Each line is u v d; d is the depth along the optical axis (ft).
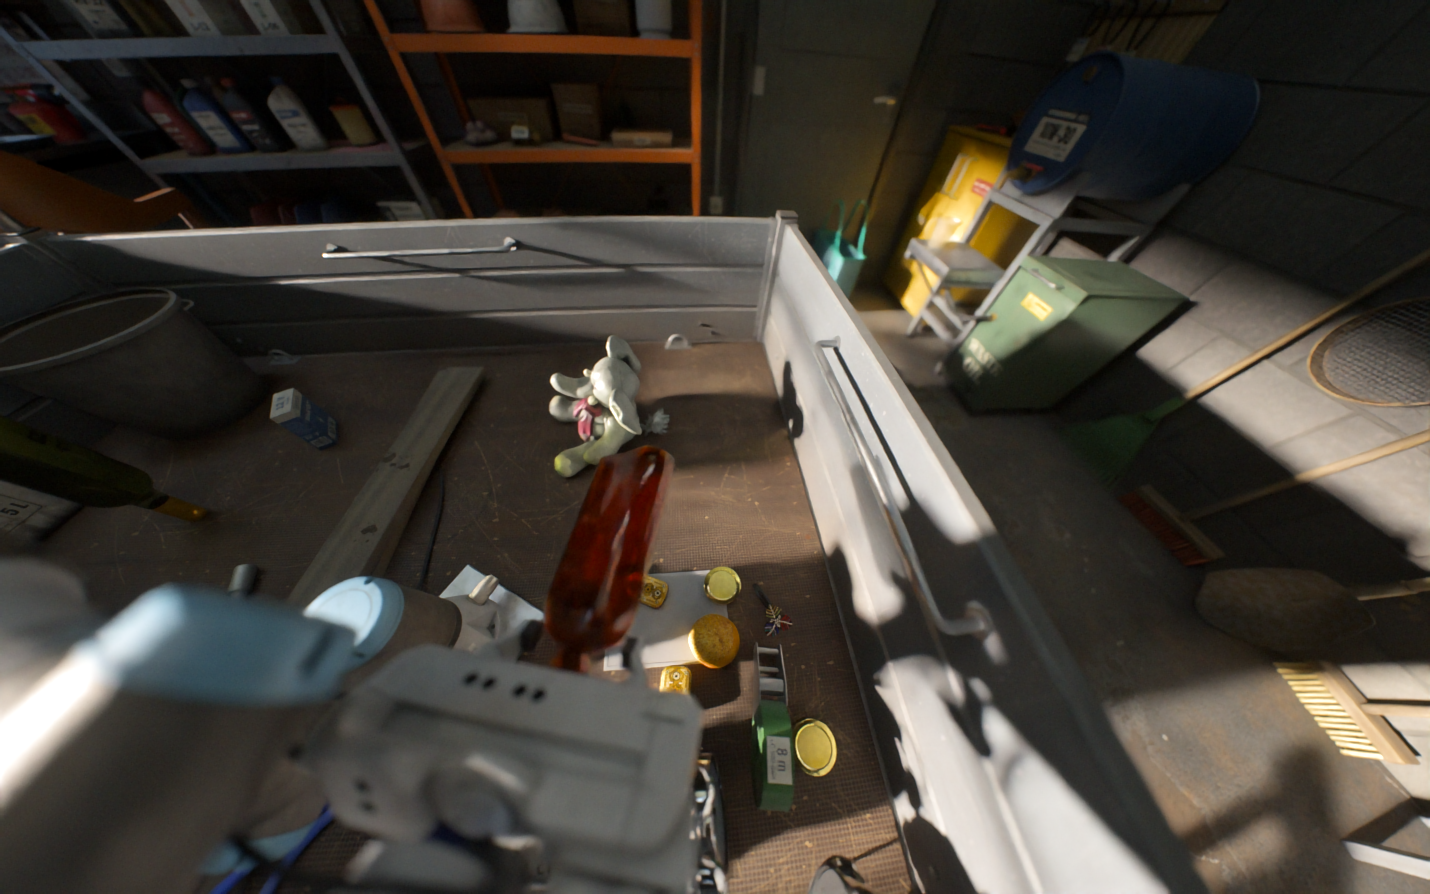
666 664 1.497
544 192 5.873
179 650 0.276
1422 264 2.347
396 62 3.586
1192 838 2.280
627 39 3.654
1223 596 3.194
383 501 1.791
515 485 2.058
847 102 5.167
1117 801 0.539
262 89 4.388
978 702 0.842
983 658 0.828
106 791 0.228
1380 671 2.571
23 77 3.925
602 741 0.529
